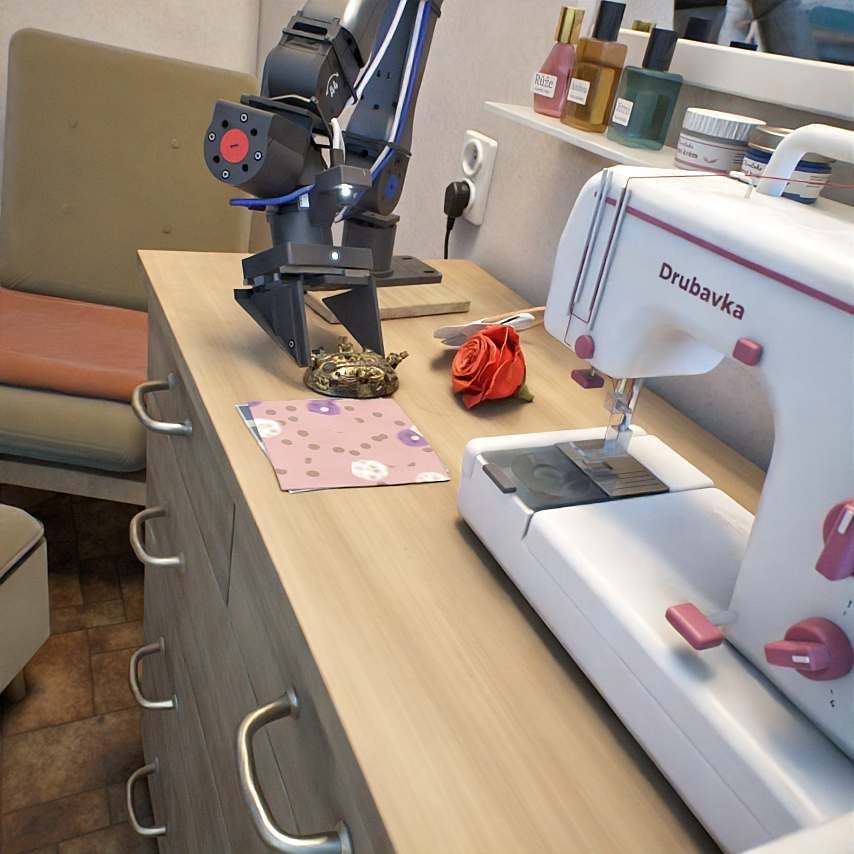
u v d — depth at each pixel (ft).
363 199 2.844
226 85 5.760
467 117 3.838
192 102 5.758
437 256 4.186
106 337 5.343
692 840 1.218
